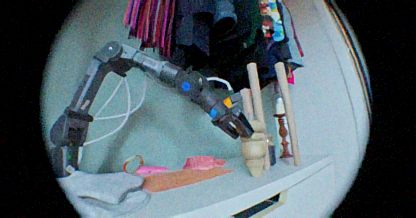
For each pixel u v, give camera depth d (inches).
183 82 15.14
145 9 20.39
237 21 22.71
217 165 23.61
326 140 38.23
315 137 40.97
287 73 27.99
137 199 10.04
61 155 12.90
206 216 8.85
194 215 8.47
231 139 39.63
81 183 9.07
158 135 29.51
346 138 33.76
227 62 31.14
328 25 38.24
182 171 21.93
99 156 23.06
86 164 21.66
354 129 32.21
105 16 28.93
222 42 25.59
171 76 15.49
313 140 41.37
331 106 37.89
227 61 31.26
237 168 21.77
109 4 29.95
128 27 31.40
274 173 16.30
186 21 18.31
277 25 28.32
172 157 29.93
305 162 20.28
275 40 28.42
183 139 32.20
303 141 43.95
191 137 33.36
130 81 29.05
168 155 29.59
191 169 23.04
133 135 26.97
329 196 20.02
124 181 12.12
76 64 24.09
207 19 21.50
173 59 23.31
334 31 36.81
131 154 25.96
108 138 24.54
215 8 21.11
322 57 40.50
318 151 39.76
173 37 32.17
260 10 27.72
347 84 34.20
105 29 28.41
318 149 39.83
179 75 15.49
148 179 17.24
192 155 32.41
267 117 50.98
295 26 48.19
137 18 18.27
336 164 35.05
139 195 10.39
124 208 8.56
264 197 11.96
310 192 16.57
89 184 9.00
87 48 25.71
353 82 32.82
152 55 33.08
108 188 9.37
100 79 16.79
